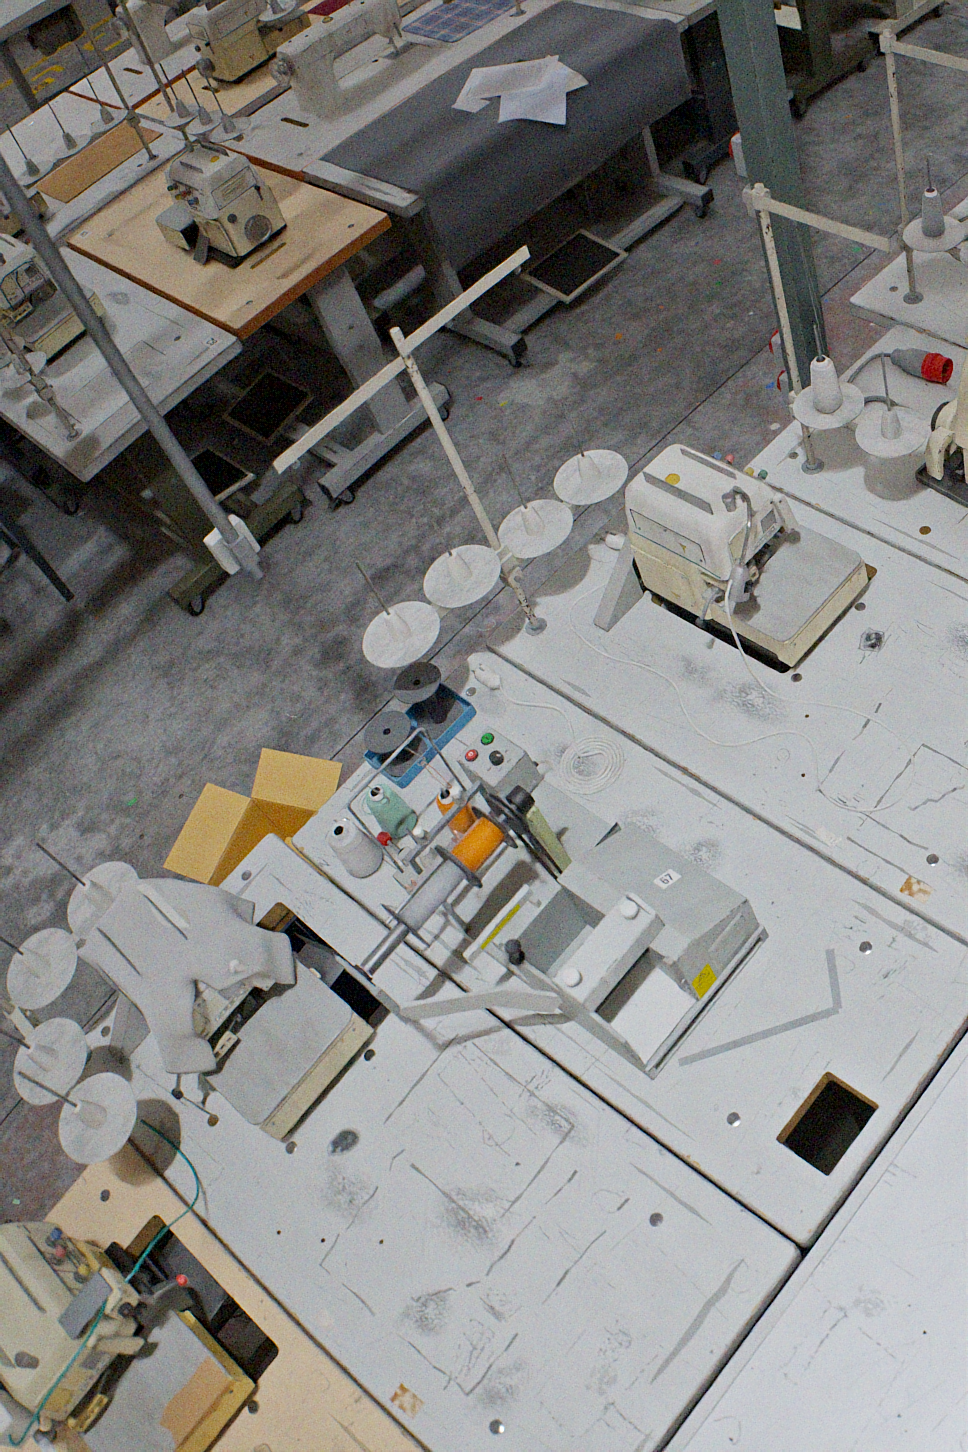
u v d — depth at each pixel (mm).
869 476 2577
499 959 1991
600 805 2184
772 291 2852
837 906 2058
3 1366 1415
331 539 3677
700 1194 1813
